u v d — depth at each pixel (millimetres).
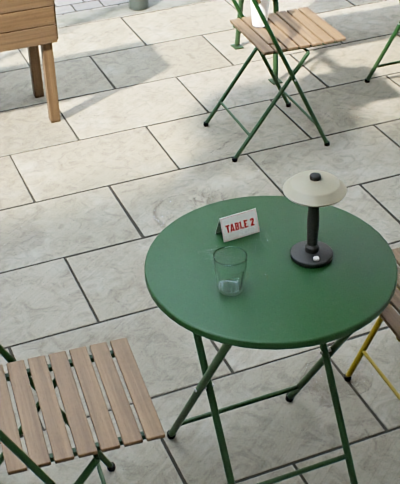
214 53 5161
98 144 4415
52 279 3620
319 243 2490
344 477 2837
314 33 4183
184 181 4151
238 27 4246
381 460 2886
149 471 2871
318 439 2958
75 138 4464
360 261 2449
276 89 4818
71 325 3407
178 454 2922
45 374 2512
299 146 4365
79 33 5404
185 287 2379
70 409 2409
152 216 3944
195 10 5632
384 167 4207
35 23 4288
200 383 2531
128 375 2503
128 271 3651
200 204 4007
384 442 2942
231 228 2528
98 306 3489
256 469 2869
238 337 2227
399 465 2869
